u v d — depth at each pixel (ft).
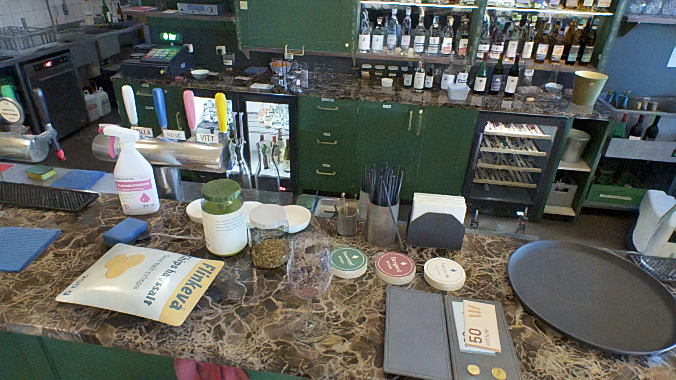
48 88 13.609
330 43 10.829
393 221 3.428
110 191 5.811
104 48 16.247
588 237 10.462
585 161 10.479
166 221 3.800
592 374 2.543
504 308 2.996
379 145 10.578
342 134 10.572
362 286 3.146
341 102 10.175
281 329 2.766
